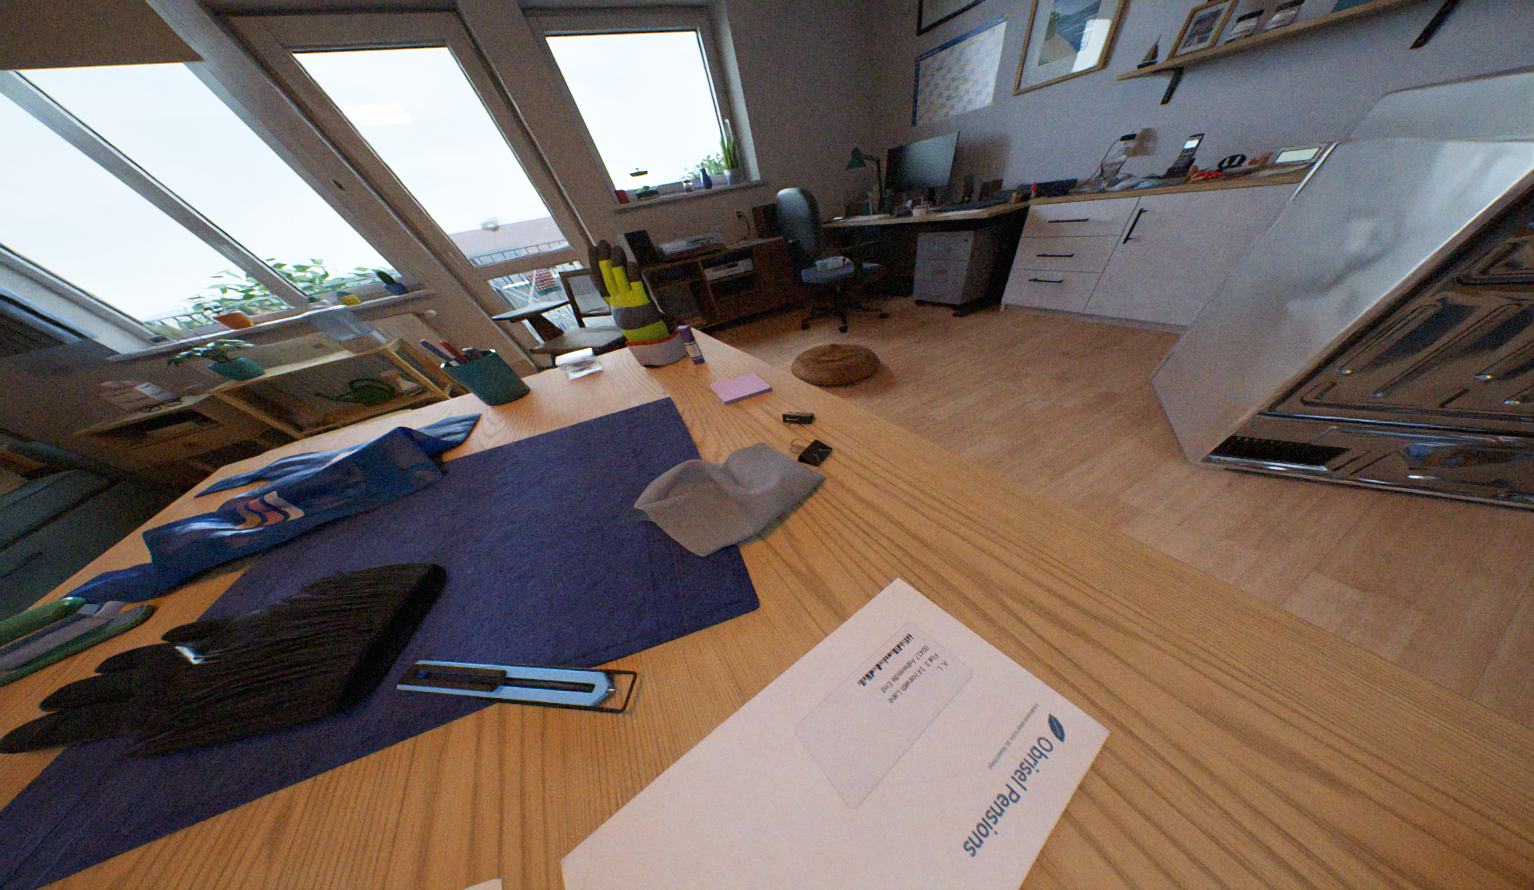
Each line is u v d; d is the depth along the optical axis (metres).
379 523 0.363
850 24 2.261
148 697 0.210
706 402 0.479
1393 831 0.121
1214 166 1.577
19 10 1.155
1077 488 1.005
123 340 1.761
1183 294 1.517
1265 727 0.146
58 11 1.182
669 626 0.221
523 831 0.157
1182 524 0.865
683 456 0.375
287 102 1.521
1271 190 1.204
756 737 0.170
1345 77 1.251
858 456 0.333
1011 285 2.062
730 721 0.177
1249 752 0.142
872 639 0.198
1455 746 0.134
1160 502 0.925
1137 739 0.150
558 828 0.156
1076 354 1.631
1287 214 0.875
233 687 0.210
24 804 0.196
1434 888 0.112
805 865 0.135
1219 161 1.559
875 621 0.206
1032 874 0.126
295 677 0.207
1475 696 0.553
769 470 0.313
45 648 0.278
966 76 2.087
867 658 0.191
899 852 0.134
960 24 1.978
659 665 0.206
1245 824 0.128
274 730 0.198
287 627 0.240
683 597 0.236
